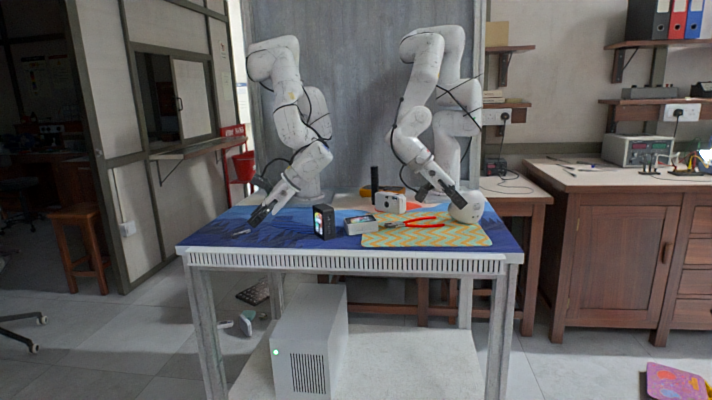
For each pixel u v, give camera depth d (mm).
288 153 1693
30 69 4672
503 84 2280
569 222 1774
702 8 1797
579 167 2061
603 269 1817
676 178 1743
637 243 1761
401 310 2092
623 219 1743
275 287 1812
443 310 2055
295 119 1045
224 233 1183
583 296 1866
